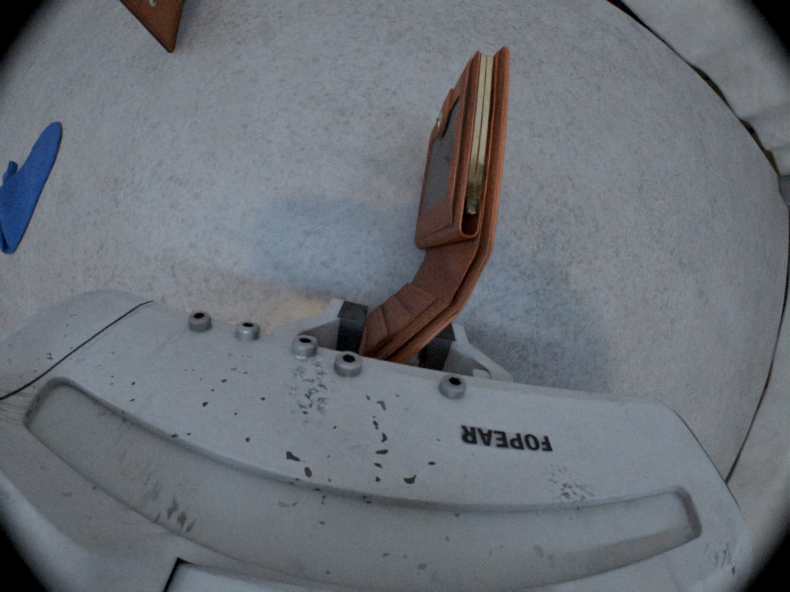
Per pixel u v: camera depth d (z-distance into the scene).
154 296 0.193
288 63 0.186
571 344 0.227
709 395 0.262
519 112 0.205
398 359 0.102
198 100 0.181
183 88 0.178
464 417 0.061
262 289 0.201
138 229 0.186
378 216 0.204
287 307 0.204
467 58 0.197
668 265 0.232
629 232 0.224
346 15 0.184
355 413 0.056
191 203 0.190
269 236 0.198
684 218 0.230
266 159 0.193
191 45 0.173
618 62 0.208
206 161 0.188
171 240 0.191
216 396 0.050
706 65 0.204
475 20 0.194
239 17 0.175
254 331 0.068
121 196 0.181
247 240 0.197
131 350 0.052
